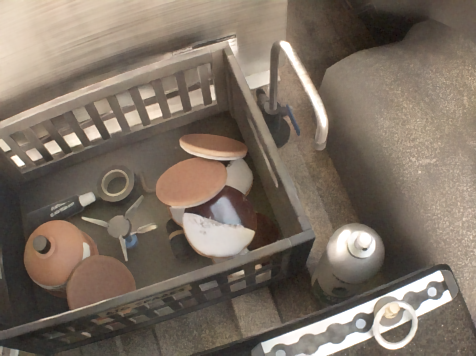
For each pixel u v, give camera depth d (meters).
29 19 0.509
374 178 0.571
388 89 0.553
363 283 0.487
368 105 0.561
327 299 0.585
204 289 0.532
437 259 0.469
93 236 0.657
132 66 0.663
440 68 0.556
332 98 0.631
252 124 0.618
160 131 0.722
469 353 0.361
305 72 0.470
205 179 0.603
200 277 0.471
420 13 0.643
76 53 0.595
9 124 0.567
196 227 0.597
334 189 0.704
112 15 0.560
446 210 0.462
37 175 0.697
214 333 0.619
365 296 0.399
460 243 0.444
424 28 0.625
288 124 0.728
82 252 0.590
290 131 0.749
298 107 0.769
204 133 0.723
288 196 0.506
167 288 0.467
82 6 0.527
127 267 0.636
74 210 0.656
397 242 0.555
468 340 0.366
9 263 0.568
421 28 0.635
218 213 0.607
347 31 0.842
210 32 0.655
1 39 0.516
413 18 0.669
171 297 0.509
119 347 0.607
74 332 0.513
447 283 0.381
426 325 0.376
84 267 0.569
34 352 0.543
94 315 0.462
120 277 0.597
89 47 0.595
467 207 0.452
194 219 0.601
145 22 0.593
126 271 0.603
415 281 0.395
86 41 0.583
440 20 0.598
